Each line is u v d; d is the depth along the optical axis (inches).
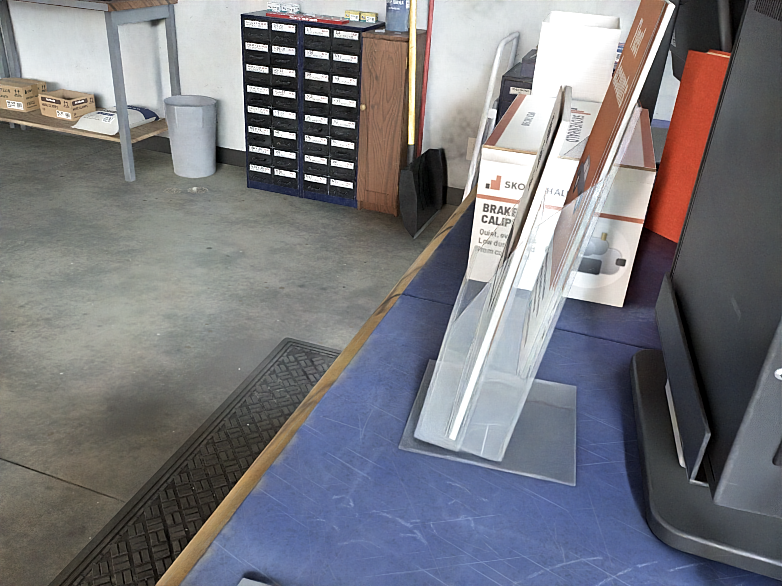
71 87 168.42
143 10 141.37
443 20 132.10
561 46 33.34
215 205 139.25
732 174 16.41
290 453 17.67
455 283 26.69
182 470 72.69
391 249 125.54
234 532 15.31
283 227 131.46
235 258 118.40
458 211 36.93
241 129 157.26
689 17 40.53
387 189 137.01
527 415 19.65
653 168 23.32
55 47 165.05
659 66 40.85
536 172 15.16
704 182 19.06
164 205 137.62
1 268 110.14
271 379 87.87
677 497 16.21
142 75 160.12
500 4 127.46
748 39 17.05
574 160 23.95
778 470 13.14
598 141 15.18
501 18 128.42
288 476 16.94
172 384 85.95
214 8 147.00
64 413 79.87
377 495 16.56
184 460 73.94
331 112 135.09
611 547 15.58
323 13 139.45
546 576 14.77
